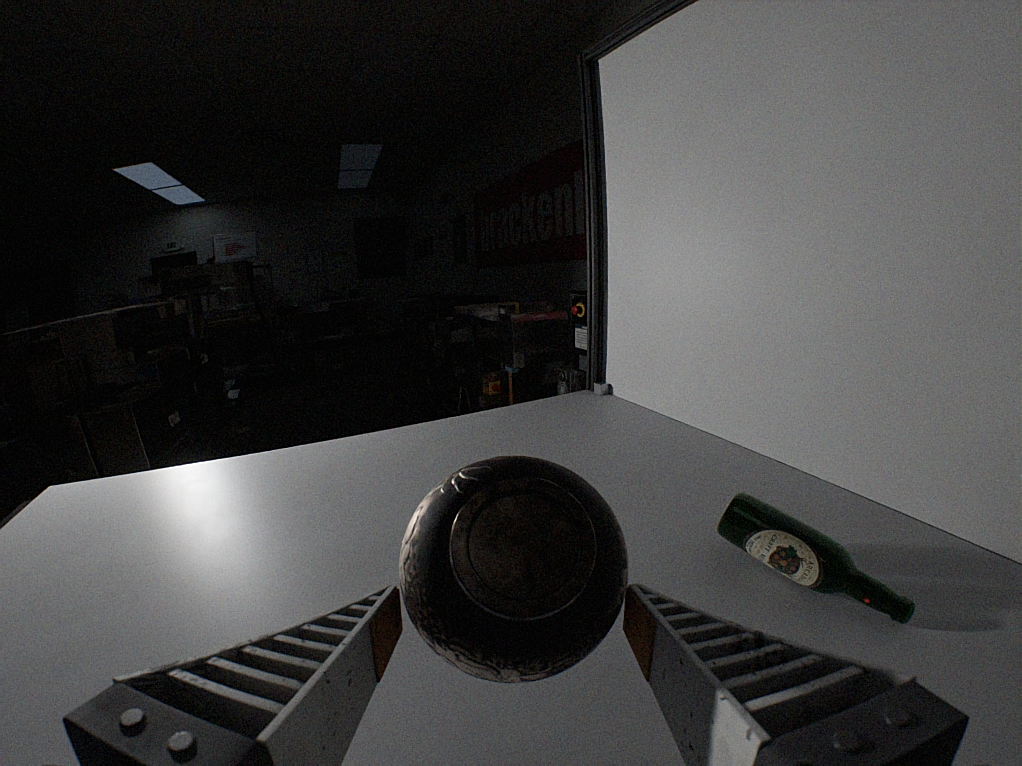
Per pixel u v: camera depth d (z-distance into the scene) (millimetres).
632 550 379
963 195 226
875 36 246
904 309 323
